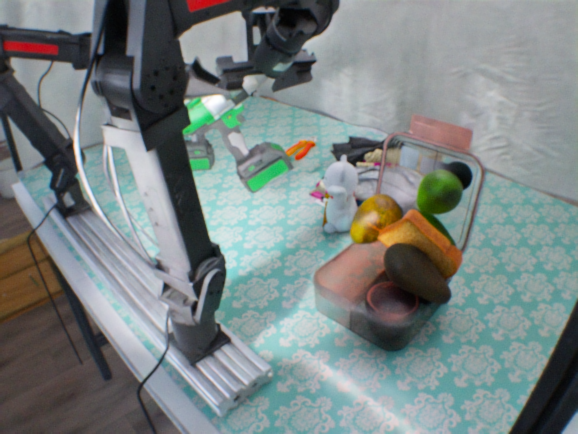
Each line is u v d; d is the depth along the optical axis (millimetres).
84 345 1802
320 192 1007
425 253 638
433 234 603
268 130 1369
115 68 381
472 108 1086
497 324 660
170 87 397
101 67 393
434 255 625
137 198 1030
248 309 711
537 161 988
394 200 715
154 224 498
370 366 607
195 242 517
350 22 1242
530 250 817
